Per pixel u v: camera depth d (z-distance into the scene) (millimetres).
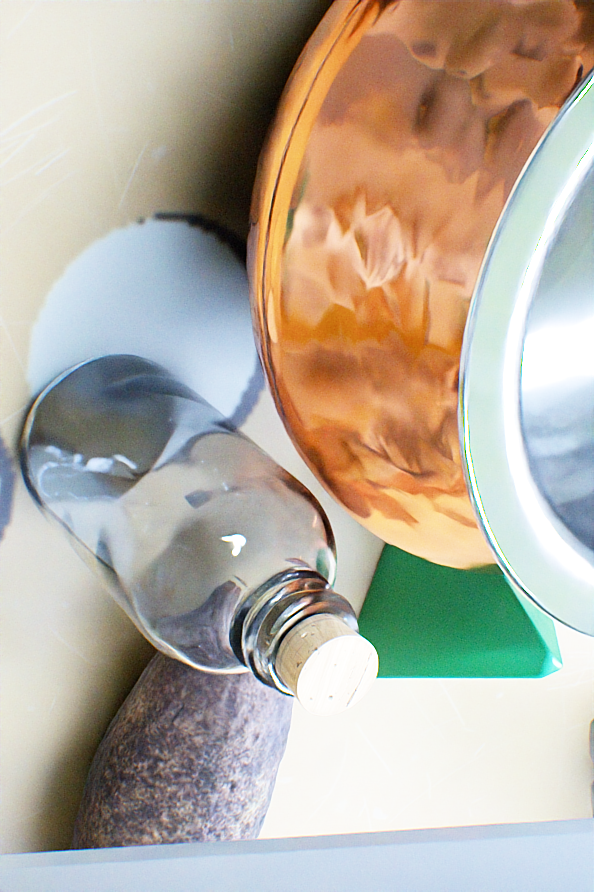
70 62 314
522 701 449
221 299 352
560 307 388
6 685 365
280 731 362
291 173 290
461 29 279
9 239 323
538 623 382
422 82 279
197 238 343
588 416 387
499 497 278
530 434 383
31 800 381
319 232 289
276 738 361
